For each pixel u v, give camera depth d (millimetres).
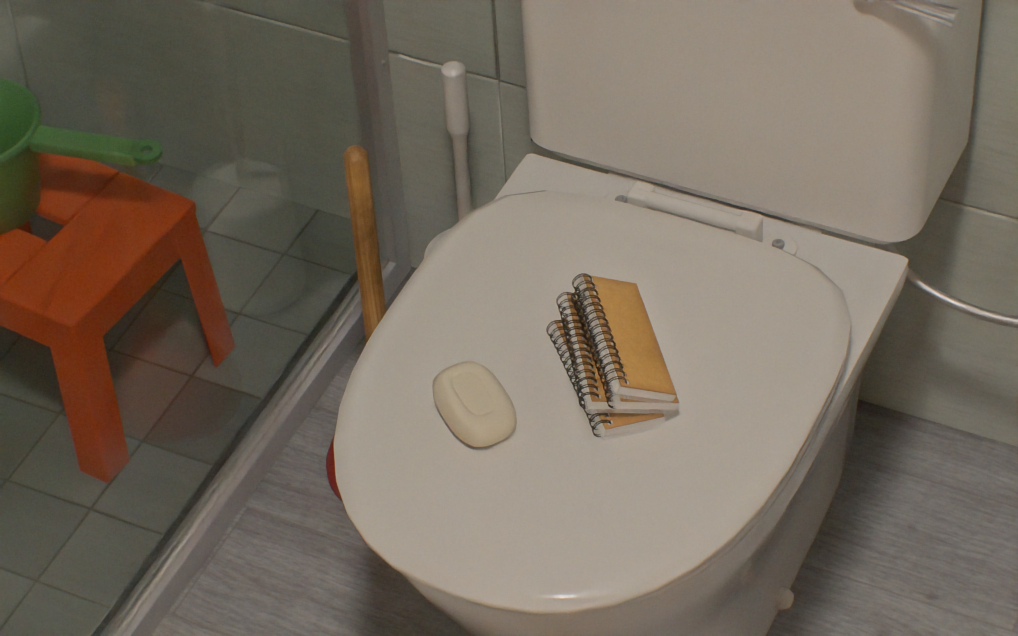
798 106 2232
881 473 2665
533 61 2338
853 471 2669
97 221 2604
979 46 2358
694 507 2057
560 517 2054
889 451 2685
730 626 2337
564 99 2350
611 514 2054
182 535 2606
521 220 2295
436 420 2133
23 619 2524
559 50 2312
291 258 2861
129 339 2786
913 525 2615
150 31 2841
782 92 2230
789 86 2222
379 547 2057
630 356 2104
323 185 2885
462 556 2036
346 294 2888
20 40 2949
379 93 2704
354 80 2705
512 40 2610
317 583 2601
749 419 2117
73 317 2510
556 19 2289
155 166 2979
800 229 2339
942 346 2629
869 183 2256
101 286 2538
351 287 2896
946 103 2252
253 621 2572
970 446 2684
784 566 2488
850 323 2201
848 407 2541
